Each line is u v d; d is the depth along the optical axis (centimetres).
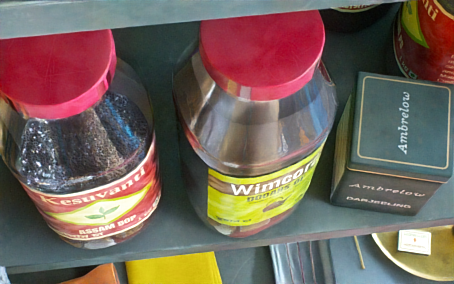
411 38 79.9
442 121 73.5
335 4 40.5
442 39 75.2
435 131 73.0
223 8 39.6
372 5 87.4
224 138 60.5
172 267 129.9
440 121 73.4
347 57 91.2
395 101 74.2
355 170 74.0
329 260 129.5
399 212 82.8
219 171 65.7
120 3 38.1
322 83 60.4
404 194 77.6
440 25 73.8
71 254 81.7
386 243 132.6
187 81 61.9
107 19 39.3
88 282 124.7
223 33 56.0
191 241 82.5
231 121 59.1
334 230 83.2
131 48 91.2
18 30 39.2
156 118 87.8
